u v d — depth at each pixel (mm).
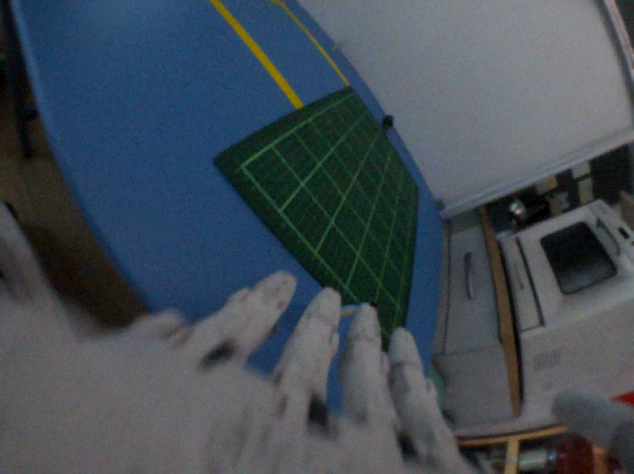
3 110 295
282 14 397
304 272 219
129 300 643
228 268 165
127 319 616
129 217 120
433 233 587
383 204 391
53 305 273
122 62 126
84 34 94
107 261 618
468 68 484
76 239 542
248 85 241
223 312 57
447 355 502
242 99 227
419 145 661
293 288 97
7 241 211
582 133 404
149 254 125
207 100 191
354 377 64
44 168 463
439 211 715
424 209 591
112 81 119
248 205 196
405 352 91
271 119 253
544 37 326
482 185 640
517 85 445
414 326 352
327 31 562
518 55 396
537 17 302
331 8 515
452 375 536
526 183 548
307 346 63
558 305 402
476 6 369
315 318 86
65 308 455
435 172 684
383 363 77
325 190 280
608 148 355
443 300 641
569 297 390
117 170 119
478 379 509
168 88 161
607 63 251
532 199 1094
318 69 406
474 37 426
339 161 328
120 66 125
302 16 486
